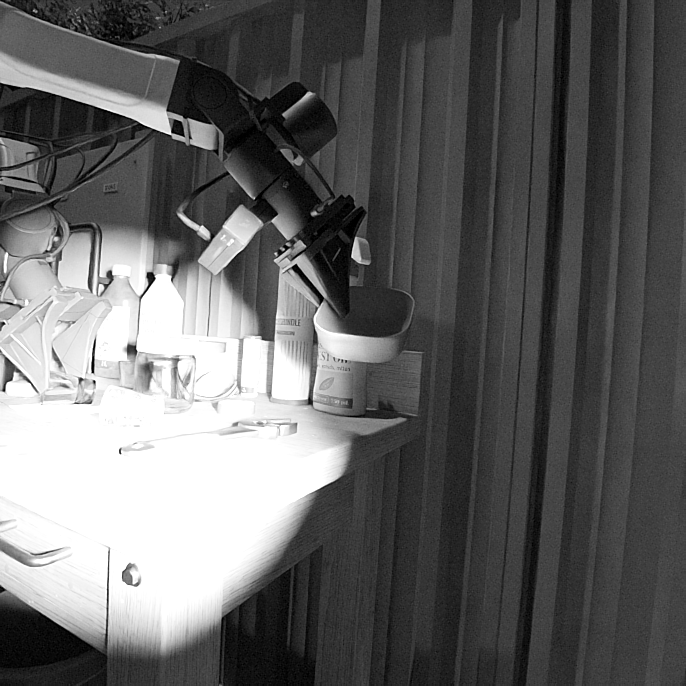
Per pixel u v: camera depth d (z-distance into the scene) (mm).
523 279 761
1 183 621
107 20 11013
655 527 693
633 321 715
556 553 736
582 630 735
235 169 466
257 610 1022
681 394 672
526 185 762
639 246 713
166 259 1181
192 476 351
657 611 681
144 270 1148
